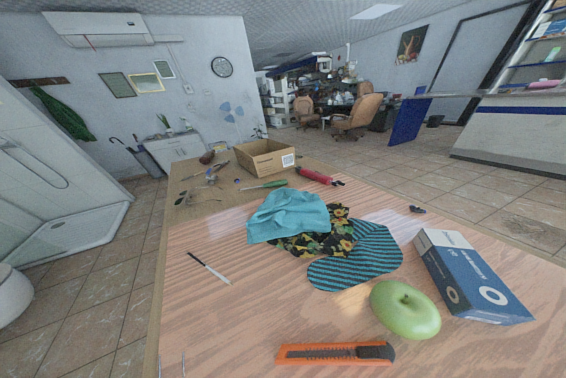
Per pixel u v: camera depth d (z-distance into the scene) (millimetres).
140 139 2554
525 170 1719
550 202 1338
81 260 1360
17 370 796
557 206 1295
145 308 977
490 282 240
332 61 5255
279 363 222
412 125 2703
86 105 2116
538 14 2300
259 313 282
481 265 262
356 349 226
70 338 887
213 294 318
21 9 1554
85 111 2143
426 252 319
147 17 1908
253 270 353
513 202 1383
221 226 486
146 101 2327
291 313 277
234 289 322
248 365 229
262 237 416
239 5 1965
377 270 317
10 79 1779
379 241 376
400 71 3923
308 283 316
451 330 237
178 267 380
